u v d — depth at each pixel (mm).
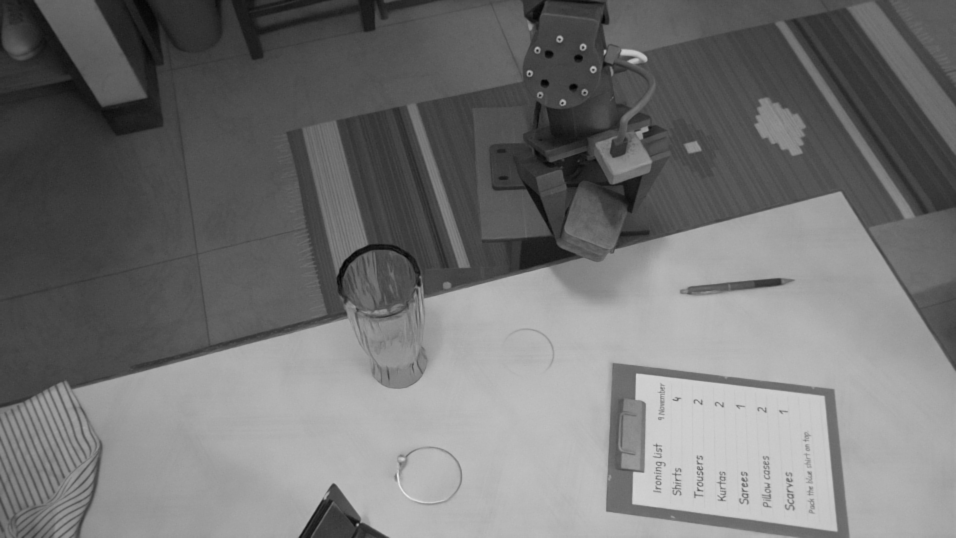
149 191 1941
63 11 1697
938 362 916
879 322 942
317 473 856
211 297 1796
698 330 937
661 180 1945
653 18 2222
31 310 1783
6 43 1938
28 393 1687
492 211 1081
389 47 2173
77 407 891
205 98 2086
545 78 610
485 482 851
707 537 822
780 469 852
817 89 2085
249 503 841
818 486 843
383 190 1934
